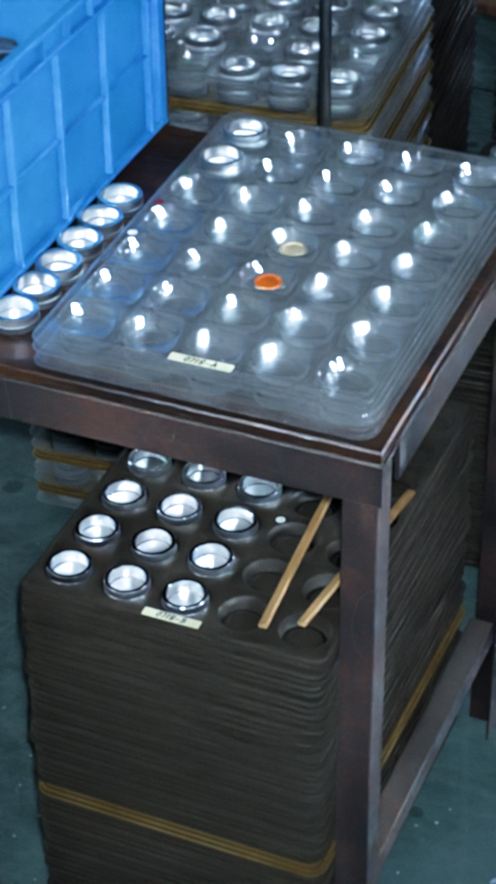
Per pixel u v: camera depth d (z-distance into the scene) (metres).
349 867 1.885
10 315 1.761
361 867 1.879
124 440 1.701
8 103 1.708
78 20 1.808
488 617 2.212
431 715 2.072
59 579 1.857
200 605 1.824
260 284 1.749
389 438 1.623
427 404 1.697
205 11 2.314
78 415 1.705
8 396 1.724
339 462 1.627
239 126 1.959
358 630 1.722
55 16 1.763
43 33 1.738
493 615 2.208
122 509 1.938
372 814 1.851
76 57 1.820
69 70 1.813
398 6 2.320
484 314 1.810
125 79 1.912
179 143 2.003
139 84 1.955
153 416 1.675
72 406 1.703
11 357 1.717
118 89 1.915
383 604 1.724
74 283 1.806
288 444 1.638
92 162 1.898
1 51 1.982
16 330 1.739
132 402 1.677
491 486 2.115
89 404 1.694
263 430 1.640
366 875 1.883
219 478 1.965
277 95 2.200
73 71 1.821
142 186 1.938
